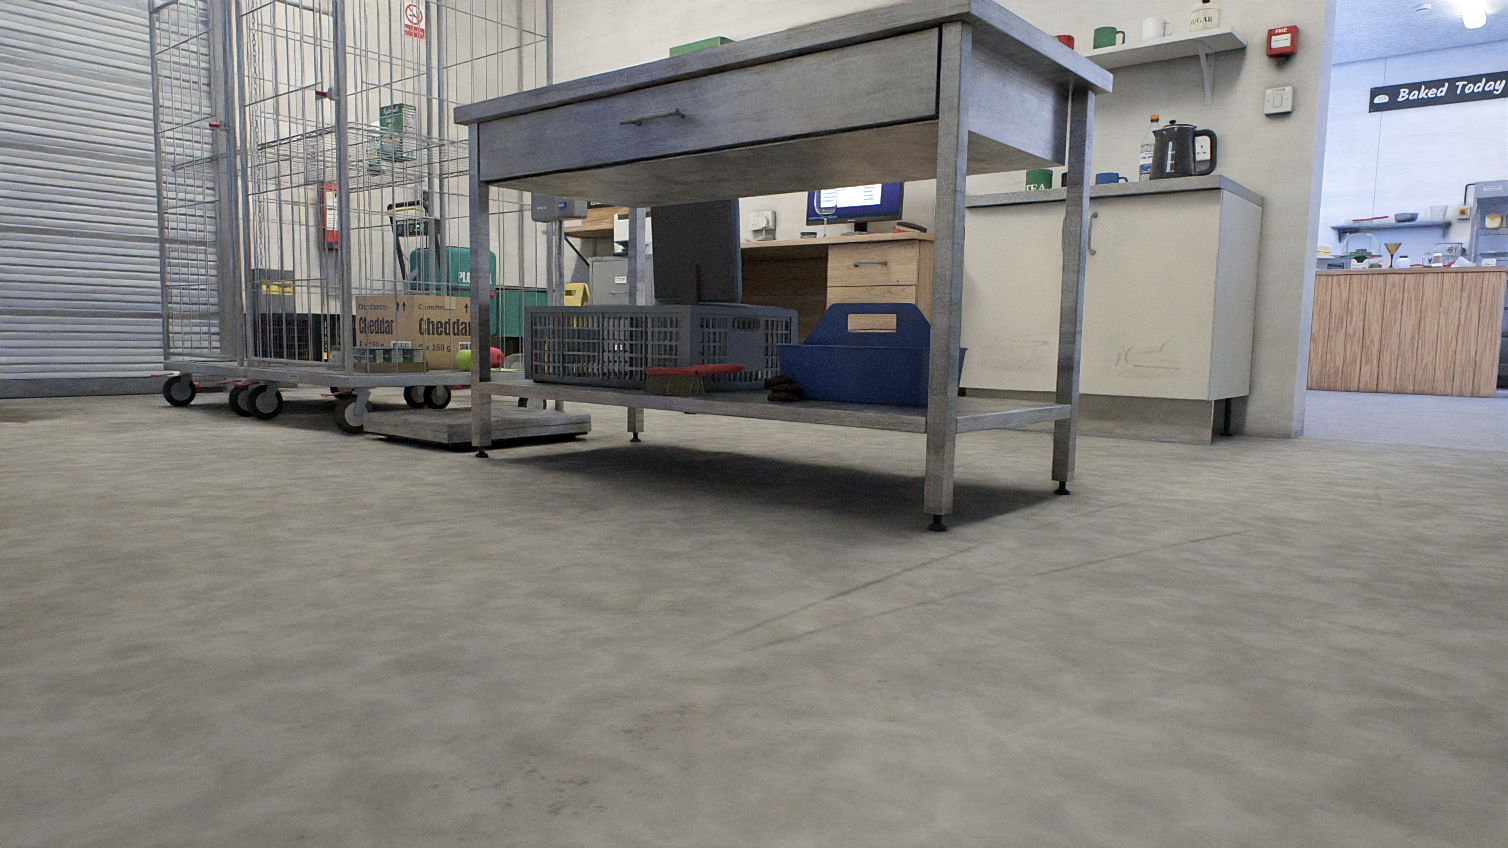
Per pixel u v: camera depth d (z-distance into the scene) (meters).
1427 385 6.892
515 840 0.641
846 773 0.748
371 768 0.741
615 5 5.566
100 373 4.448
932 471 1.685
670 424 3.585
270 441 2.822
